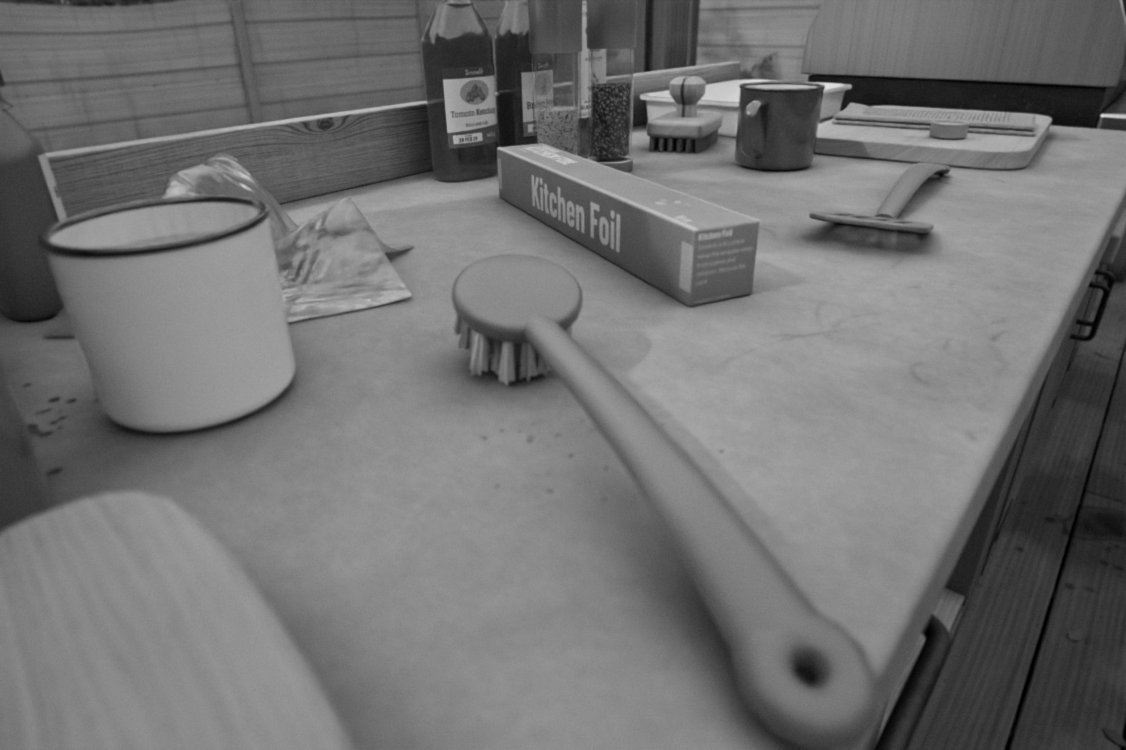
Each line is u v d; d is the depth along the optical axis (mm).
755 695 164
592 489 255
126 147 547
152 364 275
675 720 171
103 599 144
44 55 6371
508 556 225
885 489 251
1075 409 2058
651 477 214
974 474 259
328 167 684
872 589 208
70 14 6426
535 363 324
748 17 8588
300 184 667
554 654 190
